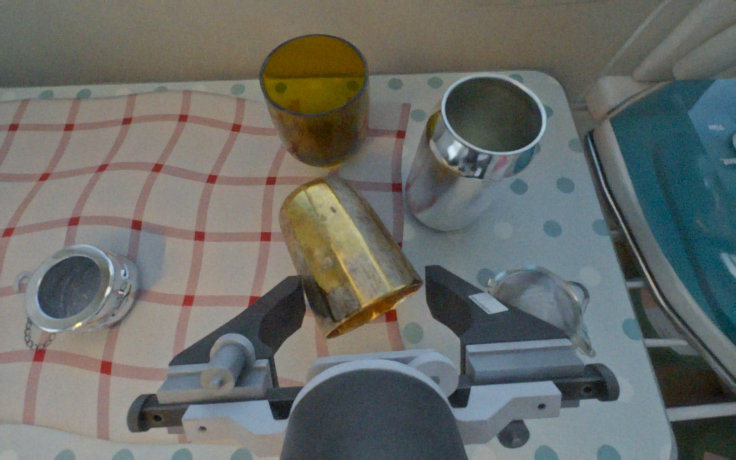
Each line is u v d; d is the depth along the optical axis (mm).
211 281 262
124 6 337
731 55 230
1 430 228
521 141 210
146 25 357
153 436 223
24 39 371
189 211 285
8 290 264
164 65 409
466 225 258
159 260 269
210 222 281
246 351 126
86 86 342
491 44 387
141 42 377
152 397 126
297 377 234
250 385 121
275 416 122
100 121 323
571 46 391
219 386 112
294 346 242
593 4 342
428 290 198
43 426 227
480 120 229
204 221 281
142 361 241
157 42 378
